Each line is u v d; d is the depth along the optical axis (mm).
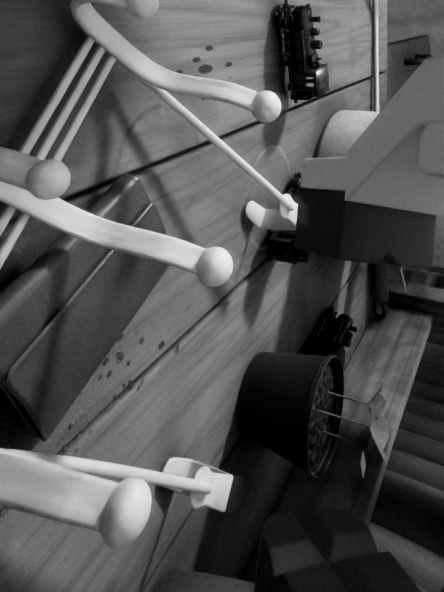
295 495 577
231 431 481
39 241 288
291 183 559
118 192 319
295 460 460
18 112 273
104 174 327
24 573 302
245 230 489
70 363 287
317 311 661
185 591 388
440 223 562
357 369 763
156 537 394
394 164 71
